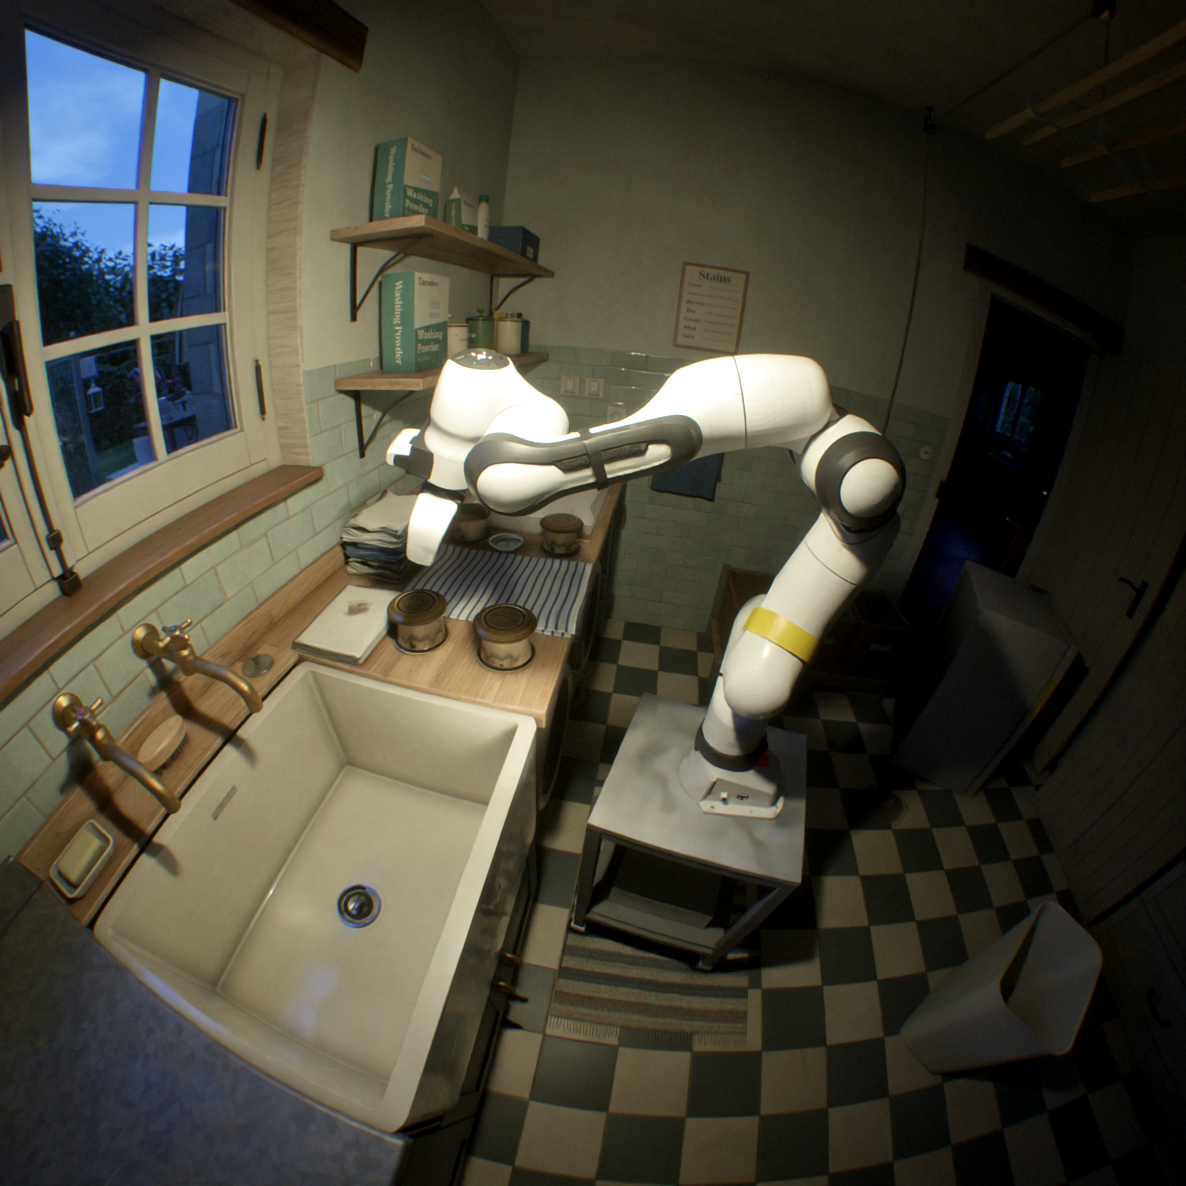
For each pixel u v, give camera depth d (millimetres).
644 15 876
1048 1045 377
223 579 708
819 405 445
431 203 859
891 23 601
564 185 1523
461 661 832
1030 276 1284
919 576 3407
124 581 467
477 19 821
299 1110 189
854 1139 496
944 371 1633
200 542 615
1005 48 474
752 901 1219
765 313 1684
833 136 1230
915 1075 616
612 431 448
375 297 1001
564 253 1676
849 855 1348
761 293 1645
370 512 1057
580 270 1706
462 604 987
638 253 1640
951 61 651
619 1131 600
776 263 1571
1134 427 1165
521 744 699
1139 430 1133
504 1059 759
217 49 300
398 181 735
